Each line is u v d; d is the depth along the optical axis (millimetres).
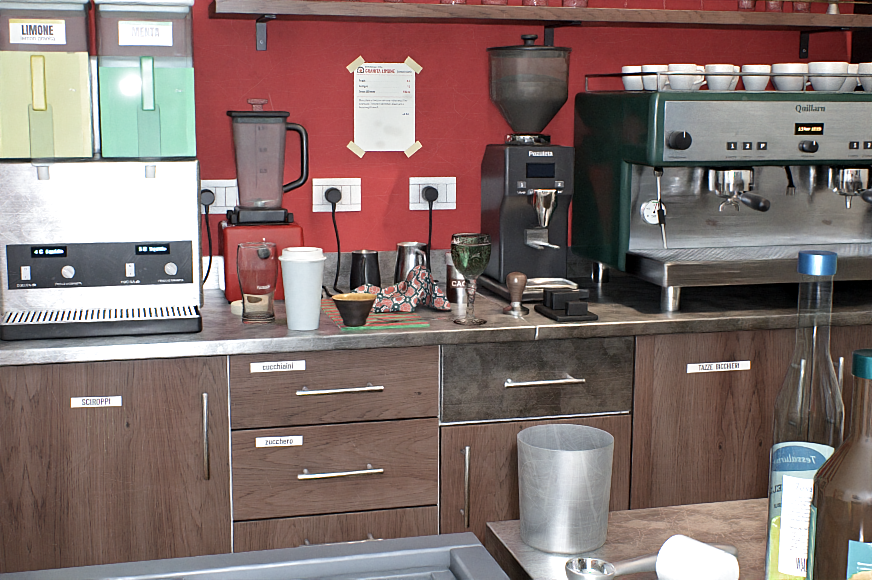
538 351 2434
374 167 2900
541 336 2411
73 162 2348
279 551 1210
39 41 2268
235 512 2327
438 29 2887
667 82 2712
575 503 1194
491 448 2442
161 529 2295
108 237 2386
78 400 2216
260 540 2349
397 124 2895
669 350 2508
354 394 2350
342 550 1213
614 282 2973
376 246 2933
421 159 2927
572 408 2473
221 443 2299
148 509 2283
